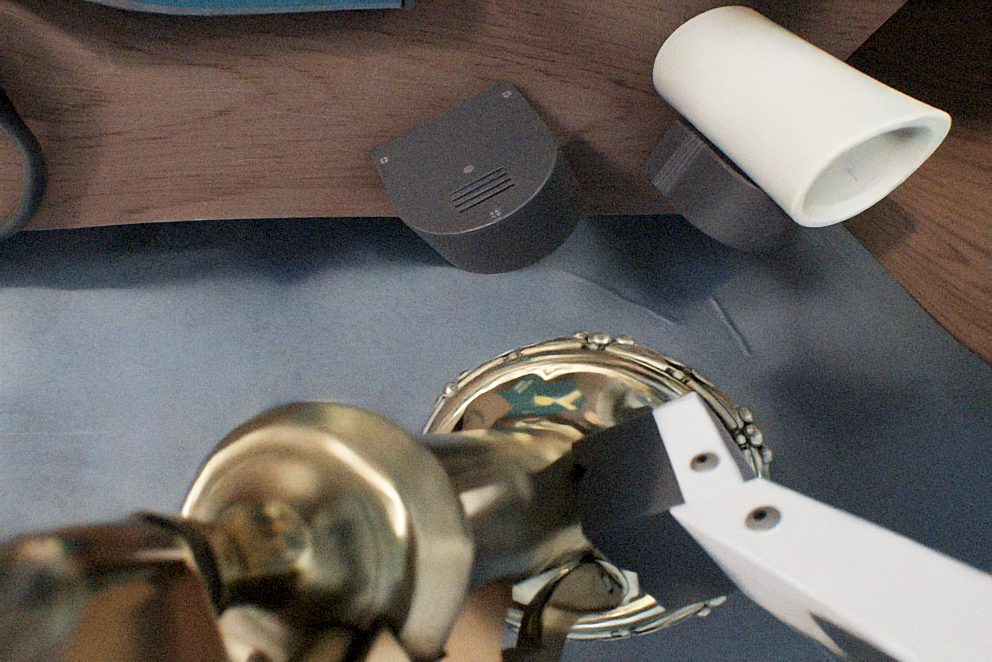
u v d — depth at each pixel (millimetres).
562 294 476
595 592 59
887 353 551
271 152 244
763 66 209
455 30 215
